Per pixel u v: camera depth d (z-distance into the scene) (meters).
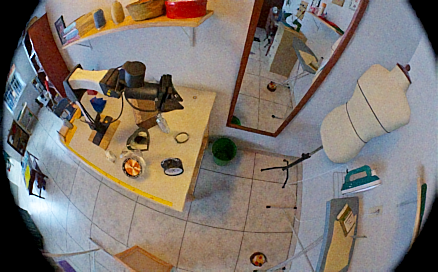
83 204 0.859
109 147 0.580
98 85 0.276
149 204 1.101
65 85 0.228
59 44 0.444
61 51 0.528
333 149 0.577
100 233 0.756
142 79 0.308
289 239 1.029
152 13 0.331
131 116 0.697
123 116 0.690
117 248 0.732
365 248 0.241
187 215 1.111
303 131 1.014
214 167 1.399
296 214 1.168
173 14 0.325
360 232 0.363
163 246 0.894
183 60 0.682
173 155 0.619
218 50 0.602
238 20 0.456
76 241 0.508
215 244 0.984
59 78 0.651
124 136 0.628
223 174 1.371
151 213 1.056
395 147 0.330
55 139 1.117
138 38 0.565
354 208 0.466
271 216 1.173
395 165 0.303
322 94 0.665
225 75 0.729
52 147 1.028
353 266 0.219
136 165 0.501
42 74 0.513
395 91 0.215
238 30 0.496
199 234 1.024
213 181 1.322
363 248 0.256
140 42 0.588
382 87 0.275
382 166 0.409
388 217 0.211
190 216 1.109
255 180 1.369
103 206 0.948
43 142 0.970
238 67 0.668
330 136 0.602
